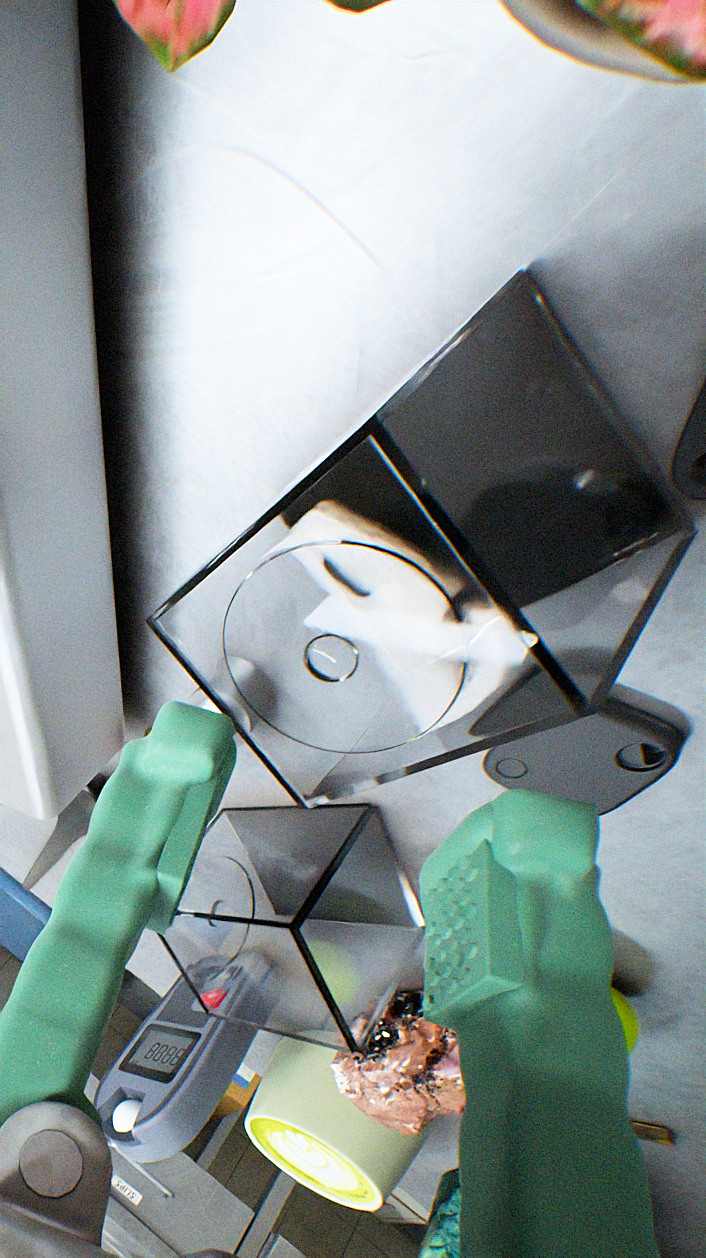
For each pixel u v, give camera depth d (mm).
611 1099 105
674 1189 335
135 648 317
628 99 143
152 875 126
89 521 253
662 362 161
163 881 127
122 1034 2363
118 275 216
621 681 205
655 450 170
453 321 176
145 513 266
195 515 253
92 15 183
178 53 84
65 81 178
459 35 150
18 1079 108
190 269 203
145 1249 1457
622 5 65
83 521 251
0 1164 99
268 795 326
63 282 201
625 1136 101
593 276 159
